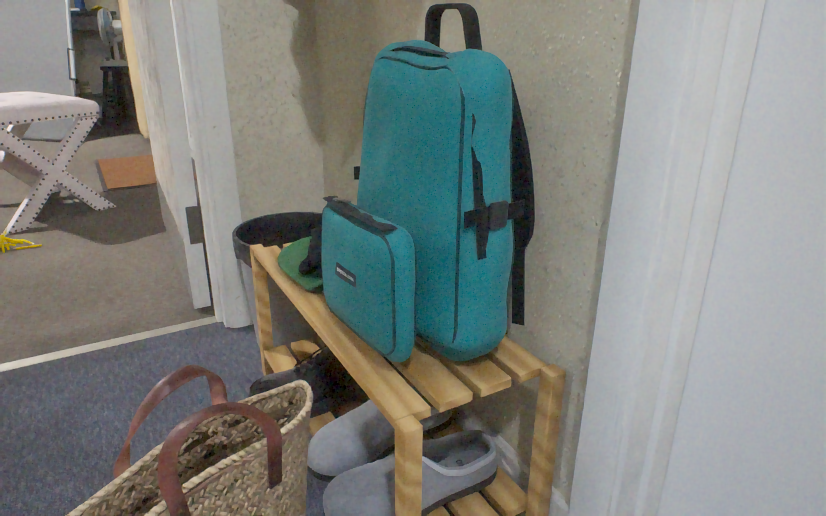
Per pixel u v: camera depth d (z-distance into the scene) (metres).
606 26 0.596
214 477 0.649
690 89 0.526
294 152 1.366
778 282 0.555
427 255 0.677
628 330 0.628
